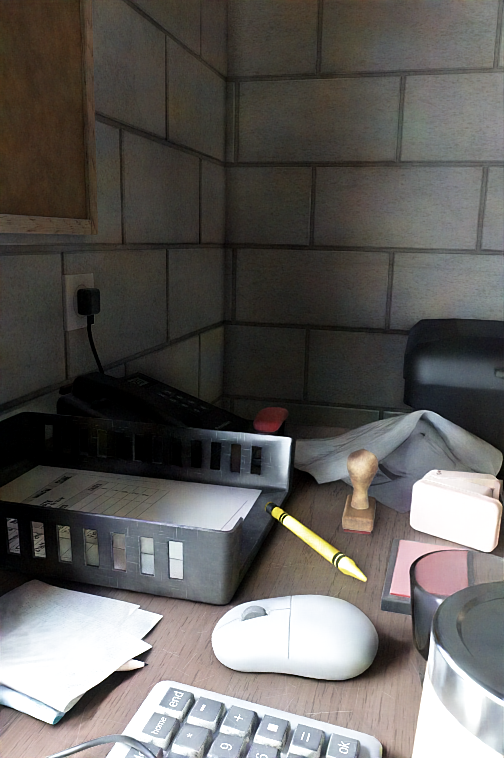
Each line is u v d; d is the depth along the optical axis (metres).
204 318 1.587
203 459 0.763
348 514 0.648
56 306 0.947
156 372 1.323
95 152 0.976
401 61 1.512
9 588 0.531
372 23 1.512
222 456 0.756
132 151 1.145
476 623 0.189
